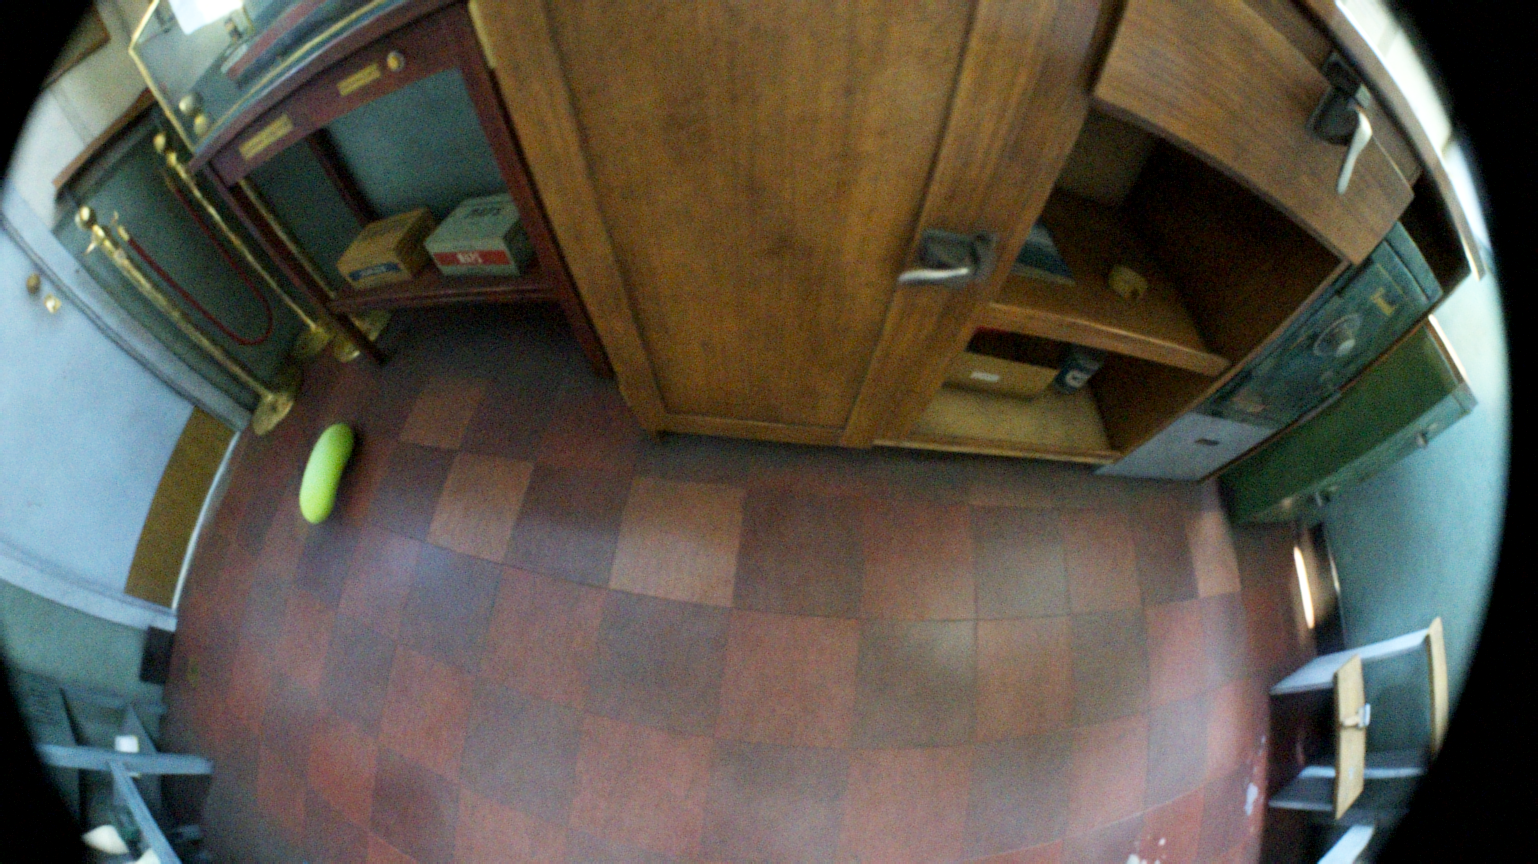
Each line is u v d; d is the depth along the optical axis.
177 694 0.431
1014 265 0.486
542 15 0.199
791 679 0.619
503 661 0.632
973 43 0.189
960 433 0.723
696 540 0.747
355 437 0.886
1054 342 0.832
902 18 0.191
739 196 0.345
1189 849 0.291
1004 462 0.795
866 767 0.535
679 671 0.631
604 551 0.739
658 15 0.209
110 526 0.370
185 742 0.363
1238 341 0.366
